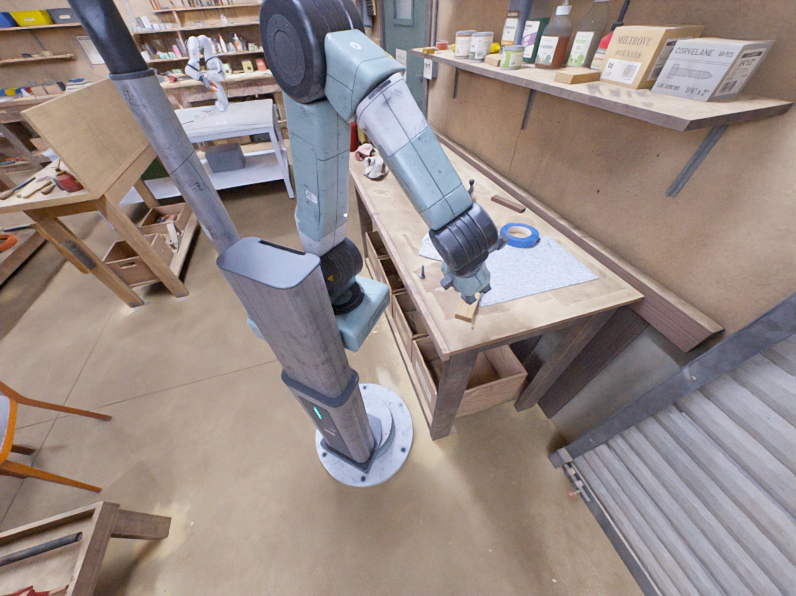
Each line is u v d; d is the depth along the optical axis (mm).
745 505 645
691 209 668
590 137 859
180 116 2944
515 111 1125
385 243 1044
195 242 2654
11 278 2411
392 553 1078
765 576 646
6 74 3739
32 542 905
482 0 1153
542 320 740
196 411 1509
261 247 500
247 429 1430
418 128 321
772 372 560
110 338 1892
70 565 861
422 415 1433
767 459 600
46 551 855
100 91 1713
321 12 295
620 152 788
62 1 3465
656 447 821
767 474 603
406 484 1231
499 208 1144
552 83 694
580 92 620
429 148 328
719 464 676
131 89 360
